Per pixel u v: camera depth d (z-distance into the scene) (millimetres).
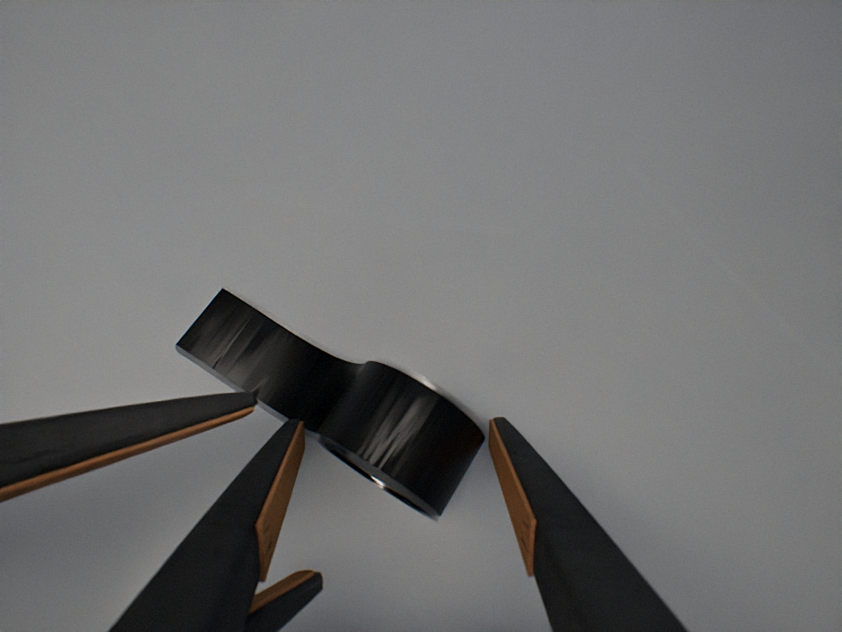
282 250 216
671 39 262
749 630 180
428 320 210
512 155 236
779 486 196
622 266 221
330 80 245
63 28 247
